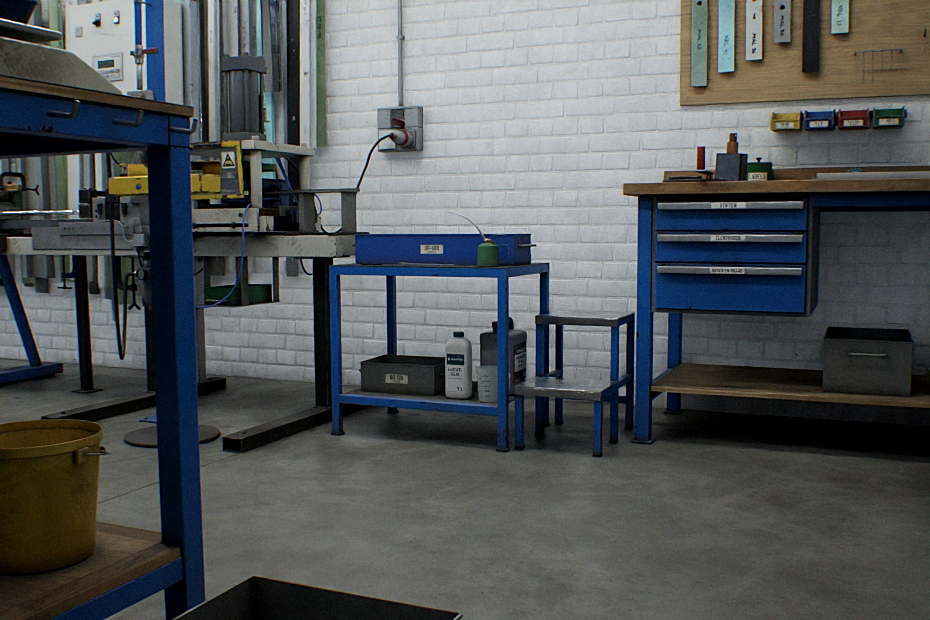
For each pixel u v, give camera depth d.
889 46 3.365
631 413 3.417
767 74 3.548
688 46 3.657
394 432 3.408
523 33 3.942
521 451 3.110
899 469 2.830
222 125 4.608
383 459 3.009
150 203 1.477
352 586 1.933
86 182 4.806
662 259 3.119
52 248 3.983
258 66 3.652
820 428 3.426
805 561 2.056
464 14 4.043
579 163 3.899
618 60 3.794
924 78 3.328
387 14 4.191
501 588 1.921
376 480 2.757
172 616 1.537
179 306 1.485
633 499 2.549
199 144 3.470
